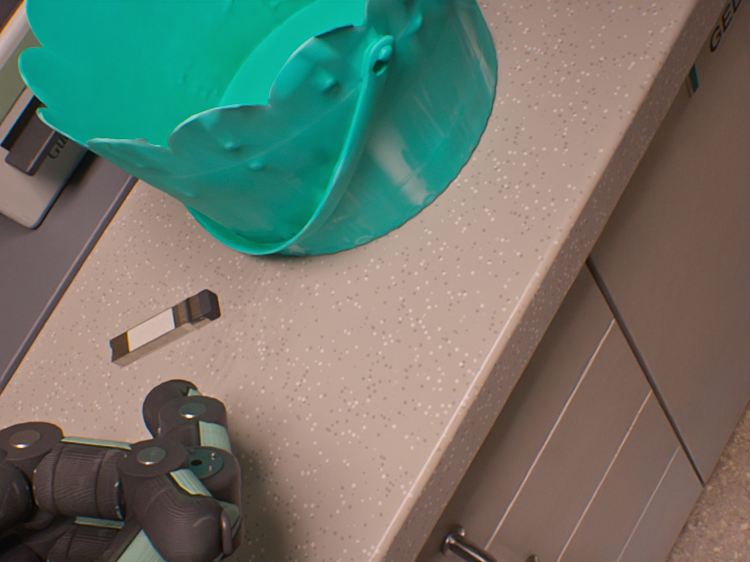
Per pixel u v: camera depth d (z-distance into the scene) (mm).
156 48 414
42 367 437
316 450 343
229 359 382
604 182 343
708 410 837
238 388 373
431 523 338
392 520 316
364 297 362
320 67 267
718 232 608
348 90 283
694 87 450
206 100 445
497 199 352
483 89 357
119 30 394
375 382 343
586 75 357
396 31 282
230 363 381
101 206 458
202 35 434
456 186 364
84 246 451
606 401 547
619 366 540
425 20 293
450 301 343
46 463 236
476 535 454
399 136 319
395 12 276
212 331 393
